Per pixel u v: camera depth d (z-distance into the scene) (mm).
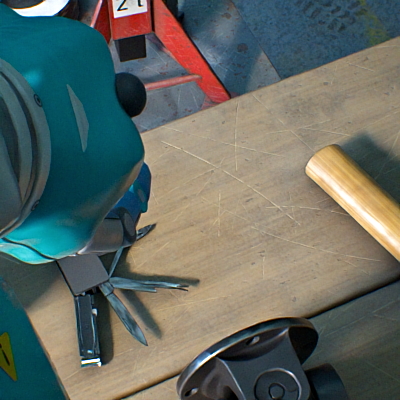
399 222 835
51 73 339
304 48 1994
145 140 913
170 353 815
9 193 286
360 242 862
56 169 336
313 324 826
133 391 803
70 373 807
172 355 814
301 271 849
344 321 827
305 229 869
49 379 272
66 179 340
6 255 858
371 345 817
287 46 1996
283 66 1973
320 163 871
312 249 859
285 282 845
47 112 334
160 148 909
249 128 919
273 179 893
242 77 1301
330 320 828
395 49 961
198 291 841
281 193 886
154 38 1269
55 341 820
